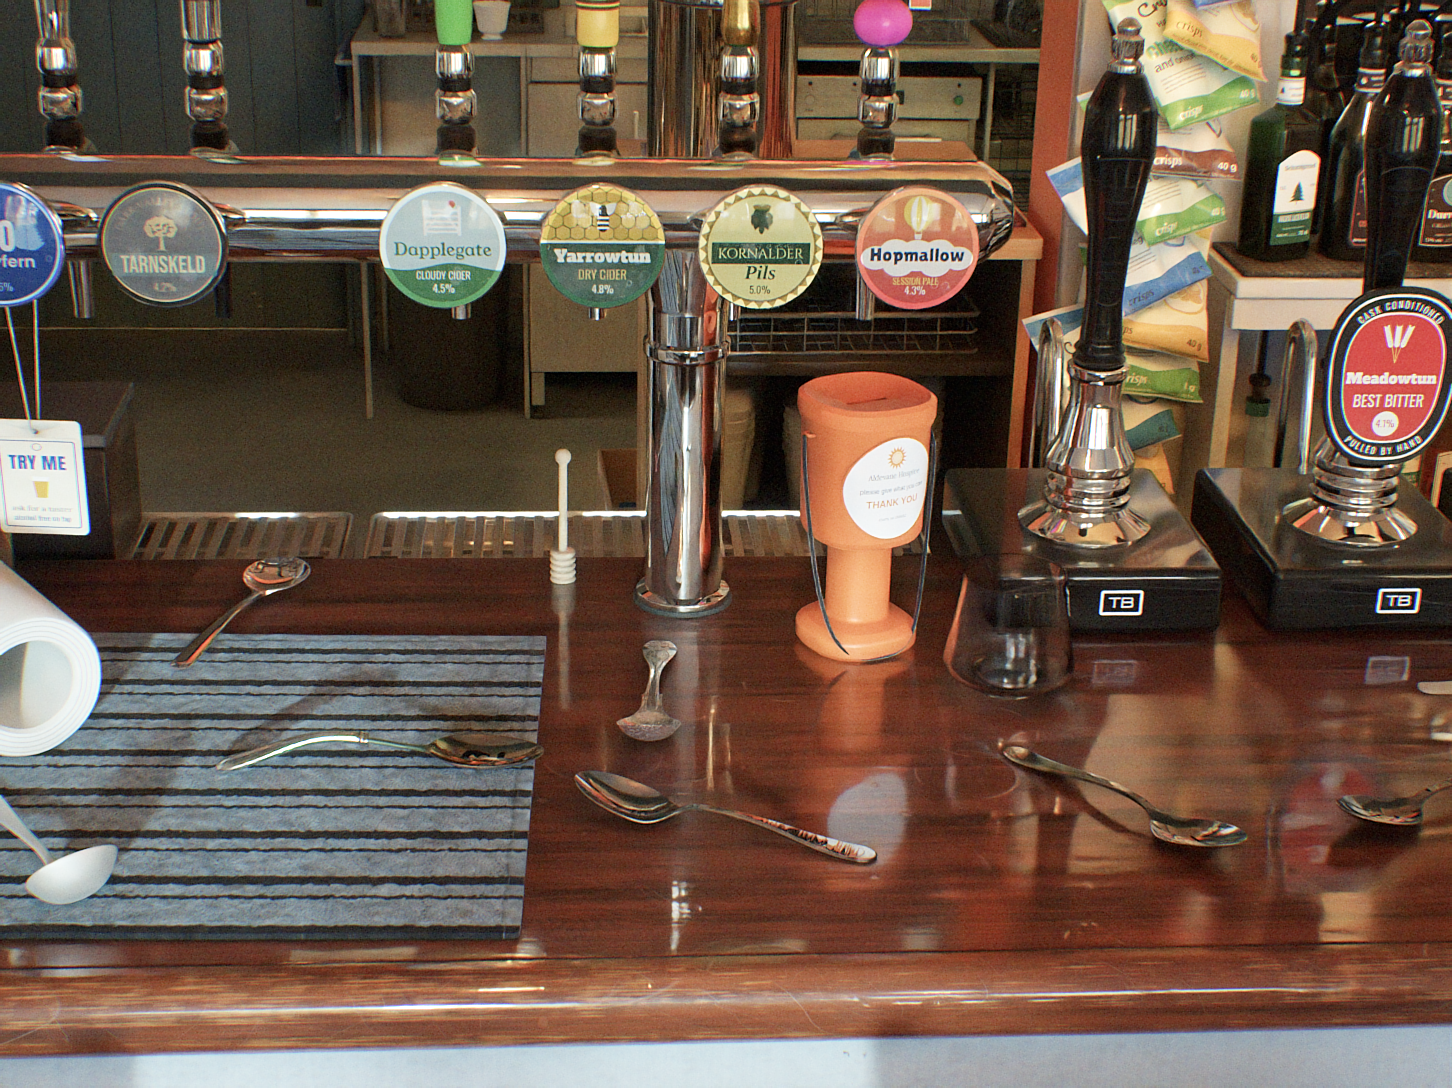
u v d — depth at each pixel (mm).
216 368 5693
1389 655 1643
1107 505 1689
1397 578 1660
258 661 1576
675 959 1237
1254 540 1709
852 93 5146
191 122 5781
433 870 1313
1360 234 2679
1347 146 2648
